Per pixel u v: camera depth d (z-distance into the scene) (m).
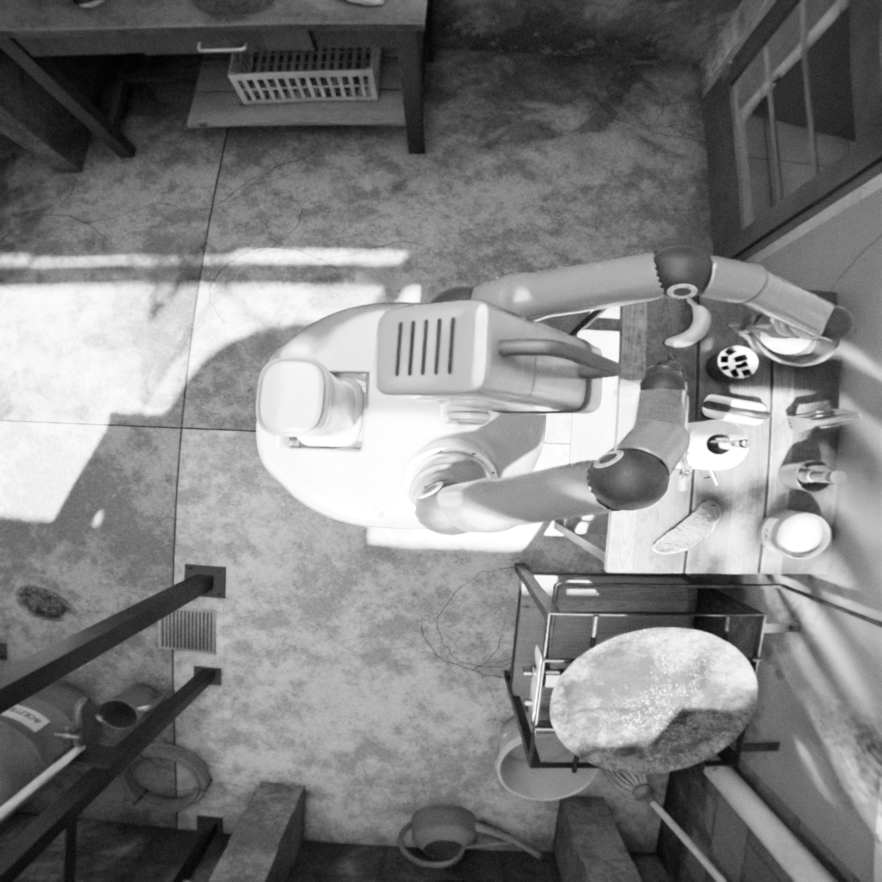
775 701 1.509
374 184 2.225
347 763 2.130
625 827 2.100
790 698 1.443
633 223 2.202
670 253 0.850
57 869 1.853
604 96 2.228
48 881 1.800
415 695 2.139
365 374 1.247
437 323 0.433
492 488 0.911
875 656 1.163
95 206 2.242
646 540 1.383
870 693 1.156
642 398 0.925
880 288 1.246
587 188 2.211
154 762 2.141
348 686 2.144
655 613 1.460
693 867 1.787
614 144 2.218
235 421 2.193
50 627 2.171
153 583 2.172
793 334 1.041
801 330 0.949
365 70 1.839
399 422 1.225
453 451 1.166
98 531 2.184
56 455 2.199
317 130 2.239
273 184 2.232
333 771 2.130
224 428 2.193
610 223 2.203
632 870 1.658
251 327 2.207
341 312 1.250
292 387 0.912
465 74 2.241
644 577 1.948
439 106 2.236
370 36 1.497
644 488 0.744
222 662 2.155
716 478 1.373
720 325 1.401
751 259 1.890
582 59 2.237
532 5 1.947
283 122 2.040
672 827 1.653
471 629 2.147
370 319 1.237
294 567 2.167
